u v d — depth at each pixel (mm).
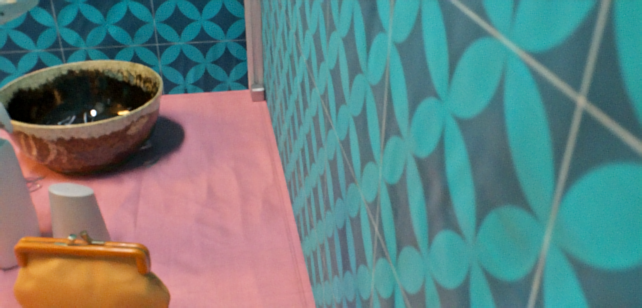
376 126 257
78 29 778
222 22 806
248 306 497
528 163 132
